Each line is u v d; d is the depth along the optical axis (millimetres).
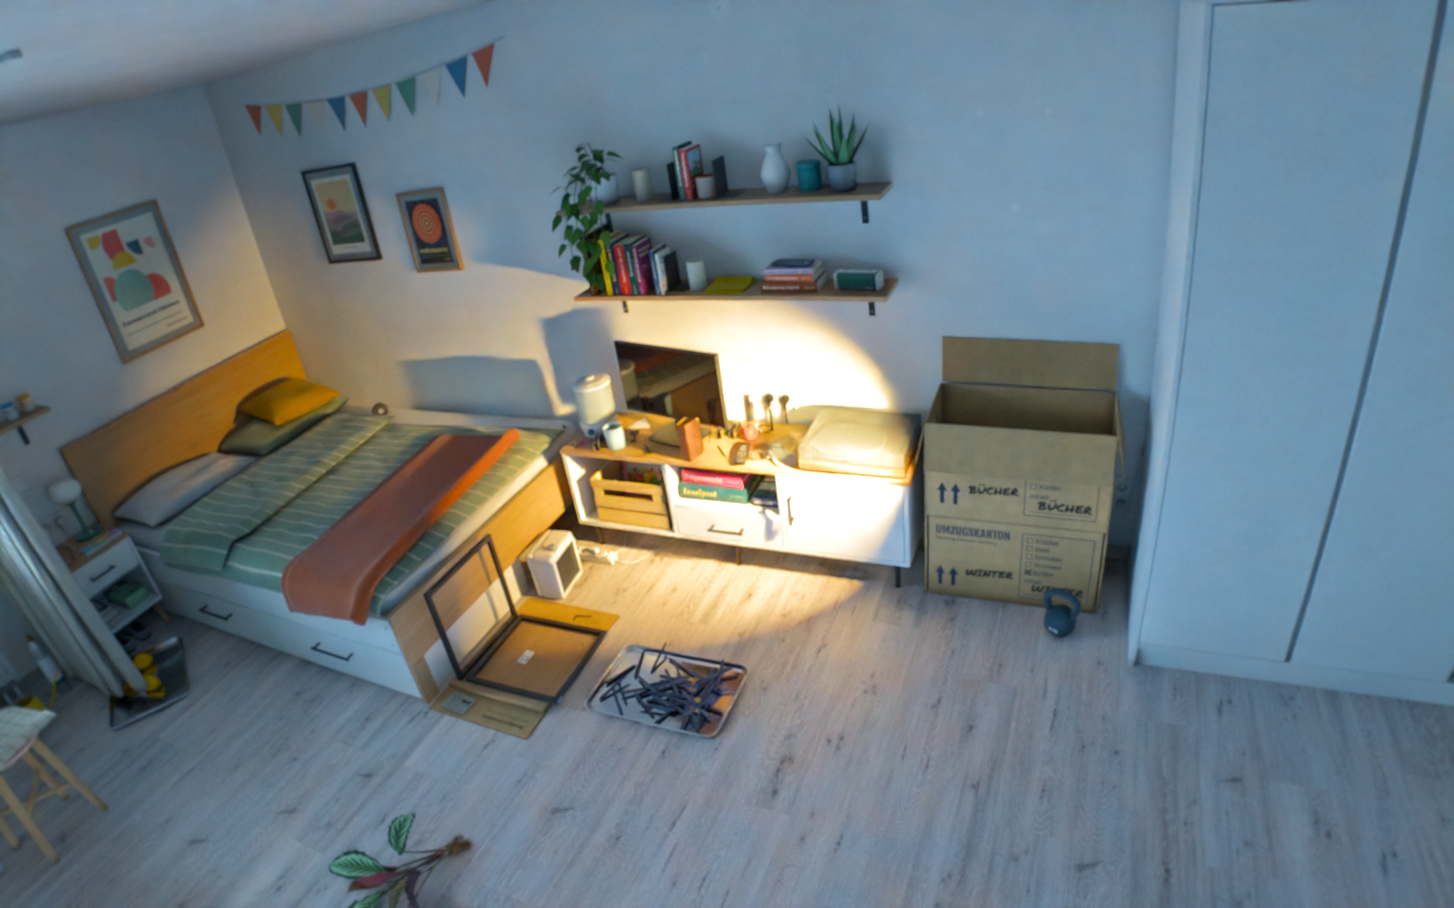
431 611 2900
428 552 3006
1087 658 2693
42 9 1168
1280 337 1945
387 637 2881
